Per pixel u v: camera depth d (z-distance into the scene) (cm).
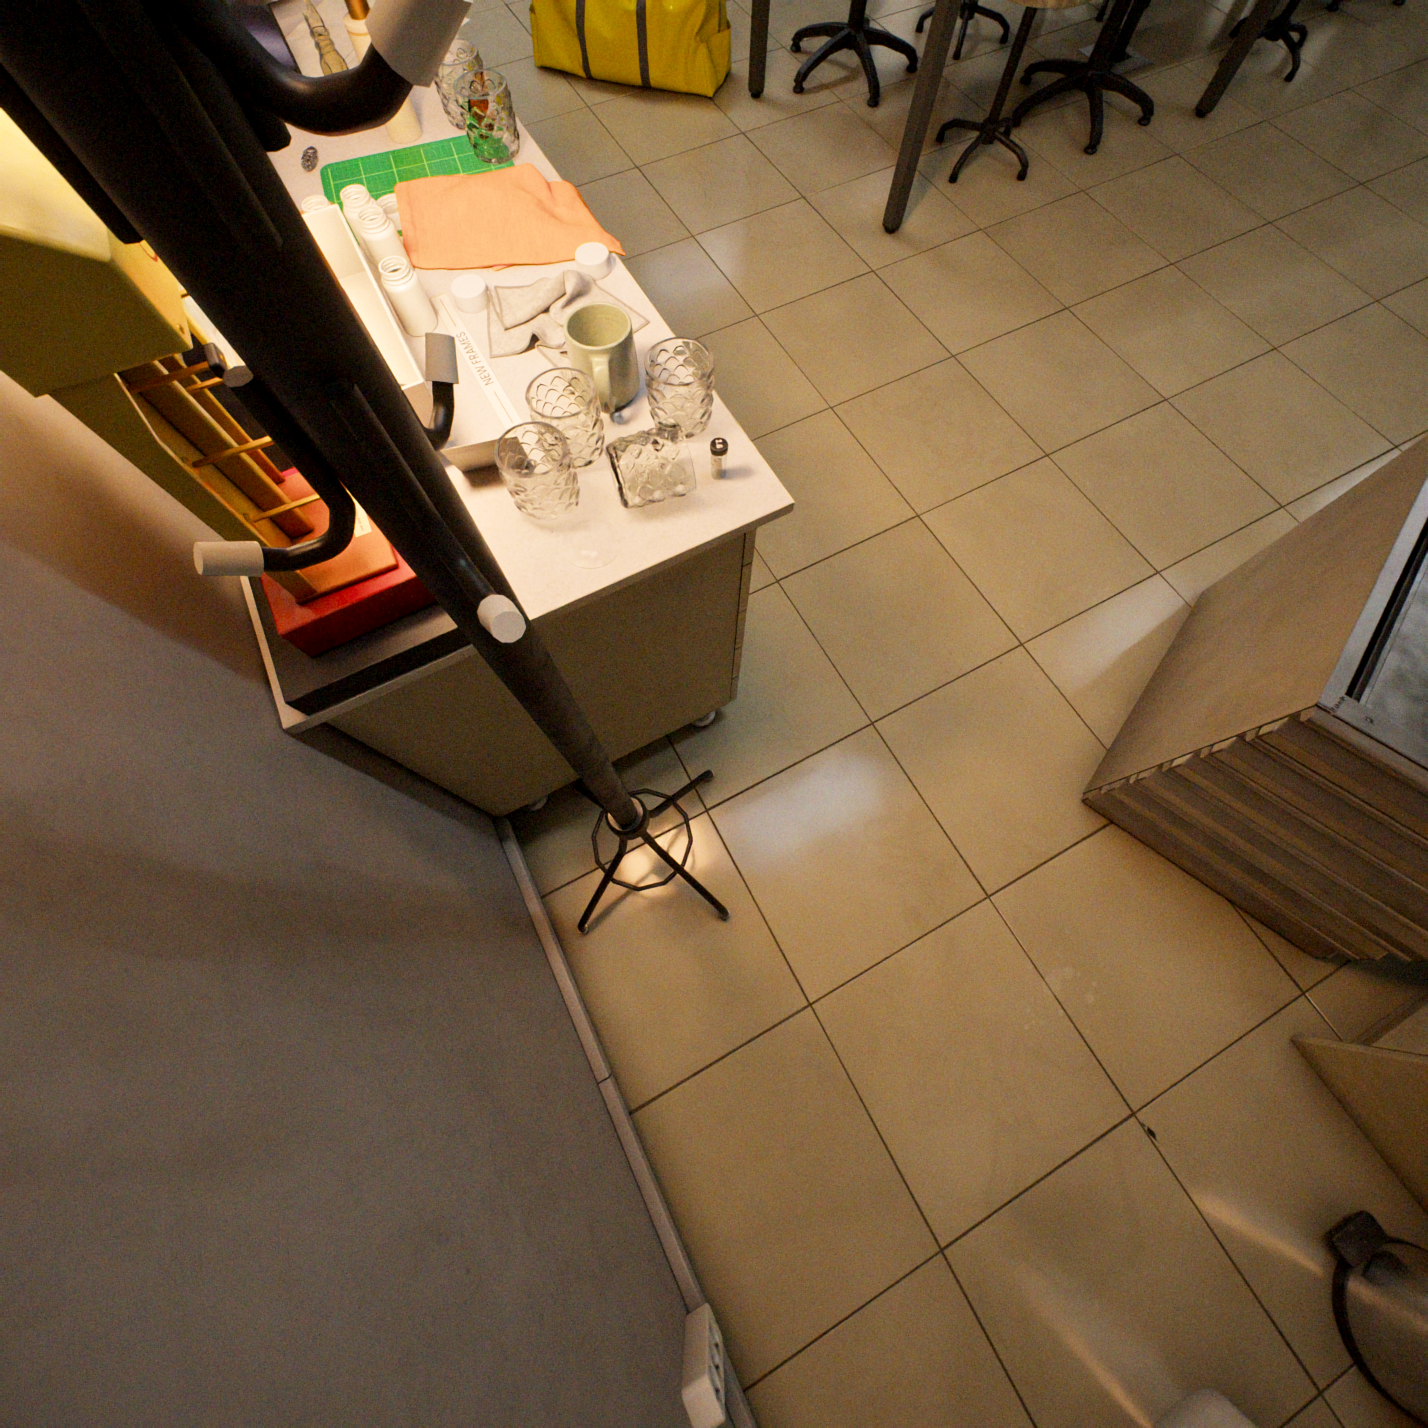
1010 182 232.6
